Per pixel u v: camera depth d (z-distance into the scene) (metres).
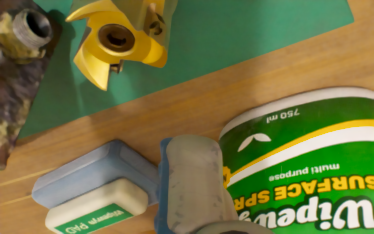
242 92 0.308
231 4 0.254
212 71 0.291
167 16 0.222
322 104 0.285
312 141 0.271
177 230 0.079
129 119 0.339
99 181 0.360
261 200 0.264
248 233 0.076
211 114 0.327
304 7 0.251
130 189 0.348
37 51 0.238
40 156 0.383
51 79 0.309
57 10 0.268
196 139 0.104
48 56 0.257
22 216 0.460
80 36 0.280
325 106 0.283
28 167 0.396
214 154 0.100
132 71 0.297
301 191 0.254
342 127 0.270
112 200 0.345
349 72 0.287
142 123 0.341
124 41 0.225
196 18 0.263
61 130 0.355
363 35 0.267
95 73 0.231
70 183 0.366
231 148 0.304
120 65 0.242
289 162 0.269
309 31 0.262
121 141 0.359
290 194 0.256
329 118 0.277
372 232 0.228
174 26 0.268
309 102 0.290
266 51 0.275
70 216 0.369
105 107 0.325
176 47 0.279
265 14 0.257
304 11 0.253
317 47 0.275
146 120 0.338
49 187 0.378
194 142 0.102
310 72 0.290
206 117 0.329
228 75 0.298
